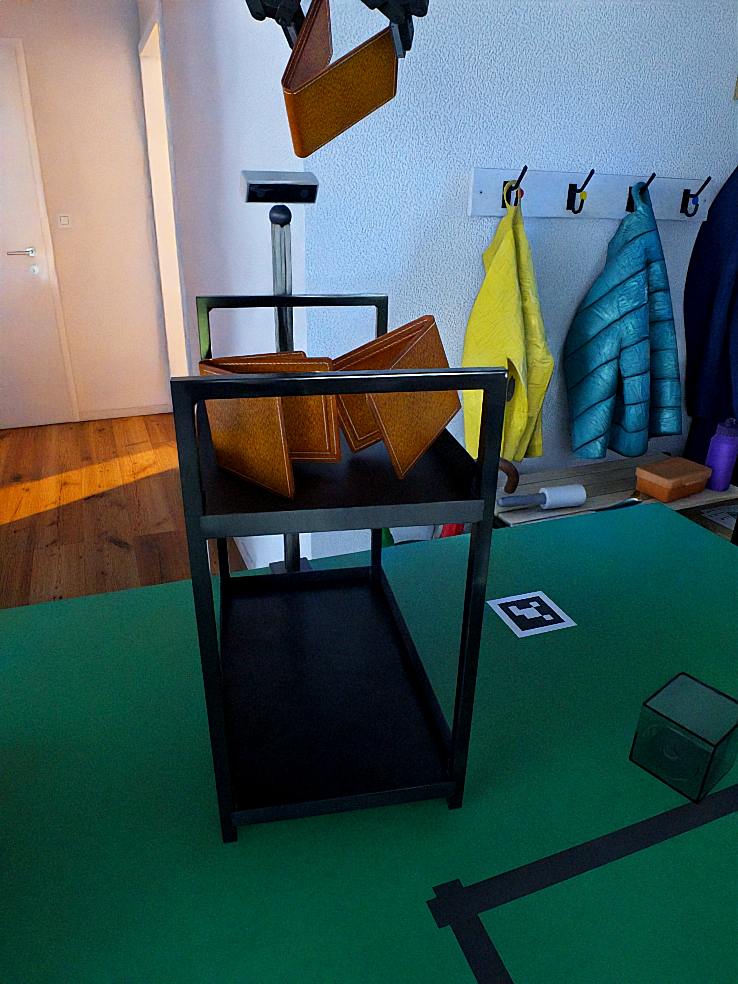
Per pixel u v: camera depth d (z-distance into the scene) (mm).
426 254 1493
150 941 508
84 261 3810
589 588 992
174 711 742
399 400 542
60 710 739
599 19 1425
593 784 657
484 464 480
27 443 3770
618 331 1600
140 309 4029
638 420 1647
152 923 521
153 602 939
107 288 3913
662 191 1640
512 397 1592
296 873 565
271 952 503
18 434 3907
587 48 1441
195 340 3071
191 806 626
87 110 3522
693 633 891
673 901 544
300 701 729
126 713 737
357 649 814
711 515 1990
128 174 3719
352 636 838
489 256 1528
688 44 1527
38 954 495
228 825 581
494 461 481
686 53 1535
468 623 538
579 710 754
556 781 660
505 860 579
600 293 1623
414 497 533
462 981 486
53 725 717
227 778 558
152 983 479
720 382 1856
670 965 496
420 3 473
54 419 4064
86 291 3876
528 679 802
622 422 1710
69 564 2553
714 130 1648
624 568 1047
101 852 578
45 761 671
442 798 640
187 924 521
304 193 791
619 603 956
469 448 1637
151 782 651
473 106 1400
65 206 3664
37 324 3822
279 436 494
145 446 3750
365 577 966
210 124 2097
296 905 539
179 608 927
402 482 560
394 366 530
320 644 822
